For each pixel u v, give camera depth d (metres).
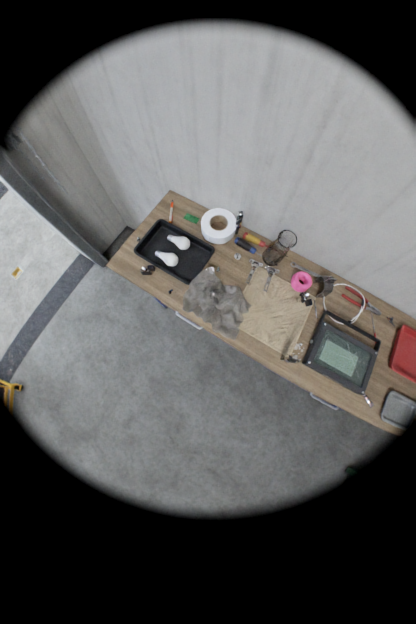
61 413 1.422
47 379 1.509
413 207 0.498
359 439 1.370
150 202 1.333
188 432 1.410
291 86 0.437
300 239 0.868
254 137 0.602
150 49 0.505
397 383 0.744
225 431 1.415
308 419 1.440
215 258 0.936
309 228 0.789
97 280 1.818
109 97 0.742
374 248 0.688
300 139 0.534
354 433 1.390
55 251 1.919
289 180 0.664
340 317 0.844
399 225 0.565
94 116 0.886
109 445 1.359
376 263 0.736
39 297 1.752
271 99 0.486
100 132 0.970
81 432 1.381
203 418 1.446
